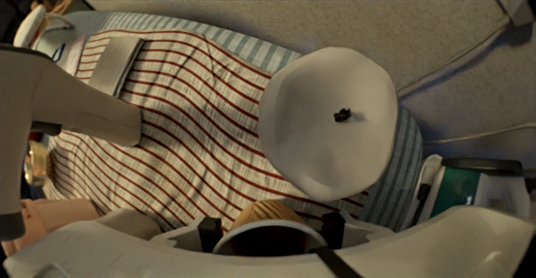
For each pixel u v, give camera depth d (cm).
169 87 15.0
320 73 7.4
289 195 13.4
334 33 28.0
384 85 6.9
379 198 13.1
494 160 6.1
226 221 13.1
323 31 28.9
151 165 13.9
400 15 16.7
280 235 11.1
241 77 14.9
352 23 23.6
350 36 26.7
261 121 7.2
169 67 15.3
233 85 14.8
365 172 6.5
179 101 14.7
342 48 7.3
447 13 10.7
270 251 10.9
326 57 7.3
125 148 14.1
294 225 7.0
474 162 8.7
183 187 13.5
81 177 13.5
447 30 12.7
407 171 13.4
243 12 32.5
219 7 33.1
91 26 17.5
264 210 9.5
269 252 10.8
